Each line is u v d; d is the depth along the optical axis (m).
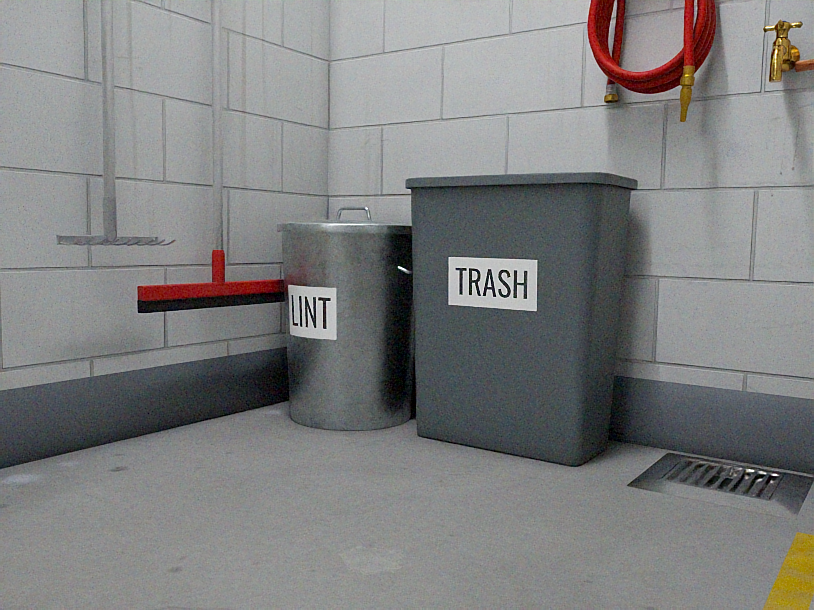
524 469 1.583
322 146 2.254
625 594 1.029
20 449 1.548
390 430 1.883
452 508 1.345
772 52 1.482
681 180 1.701
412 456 1.662
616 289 1.674
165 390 1.839
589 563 1.126
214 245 1.826
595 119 1.805
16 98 1.494
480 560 1.129
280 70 2.089
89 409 1.672
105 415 1.706
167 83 1.785
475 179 1.647
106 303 1.690
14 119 1.493
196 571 1.073
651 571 1.102
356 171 2.222
